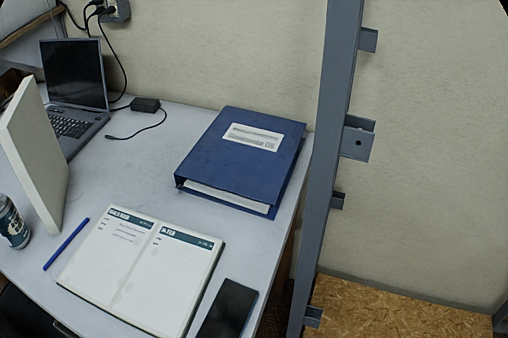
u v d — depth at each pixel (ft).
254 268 1.947
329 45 1.004
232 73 2.896
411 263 3.522
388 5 2.029
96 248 1.978
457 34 1.922
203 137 2.626
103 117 3.089
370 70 2.392
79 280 1.803
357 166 3.007
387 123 2.612
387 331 3.389
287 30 2.453
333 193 3.112
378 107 2.557
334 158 1.279
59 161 2.352
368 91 2.508
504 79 1.919
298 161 2.648
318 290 3.824
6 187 2.453
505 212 2.582
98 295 1.741
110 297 1.737
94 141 2.891
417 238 3.255
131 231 2.084
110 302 1.714
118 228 2.100
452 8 1.828
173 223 2.196
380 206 3.193
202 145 2.551
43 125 2.102
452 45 1.989
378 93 2.483
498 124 2.153
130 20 2.907
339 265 4.036
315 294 3.788
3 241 2.031
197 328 1.675
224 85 3.011
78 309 1.714
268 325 4.134
